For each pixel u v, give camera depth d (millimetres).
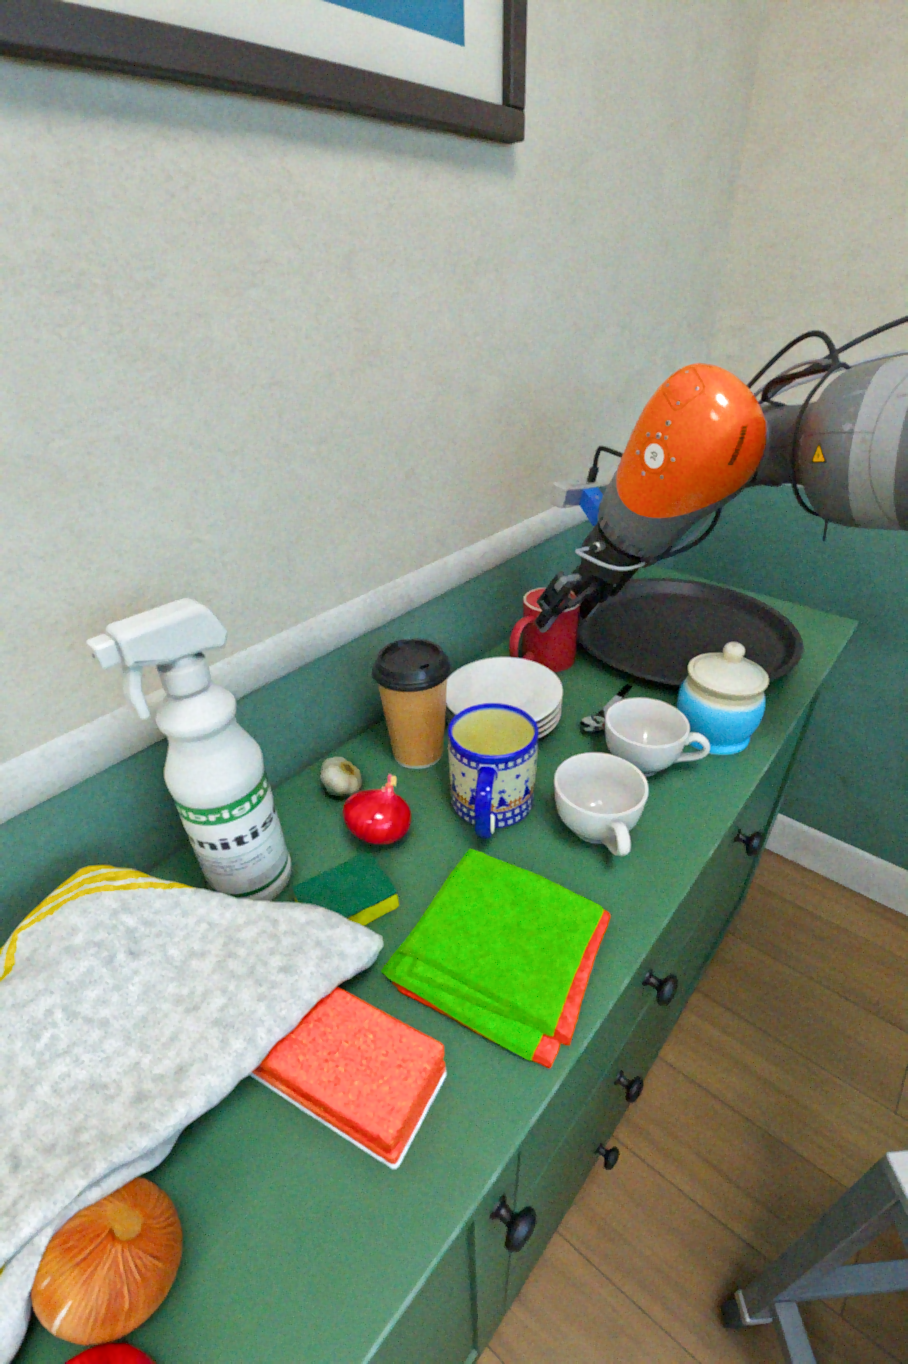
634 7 700
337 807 671
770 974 1329
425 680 643
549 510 949
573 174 725
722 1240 953
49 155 364
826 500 511
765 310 1104
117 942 443
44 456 423
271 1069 408
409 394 656
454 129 562
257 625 613
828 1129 1077
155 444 477
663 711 717
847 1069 1161
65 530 450
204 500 525
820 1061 1175
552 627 845
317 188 500
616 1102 882
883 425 453
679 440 582
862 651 1256
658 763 664
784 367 1125
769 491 1239
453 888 562
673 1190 1012
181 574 532
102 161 386
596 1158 969
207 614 442
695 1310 884
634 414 1050
